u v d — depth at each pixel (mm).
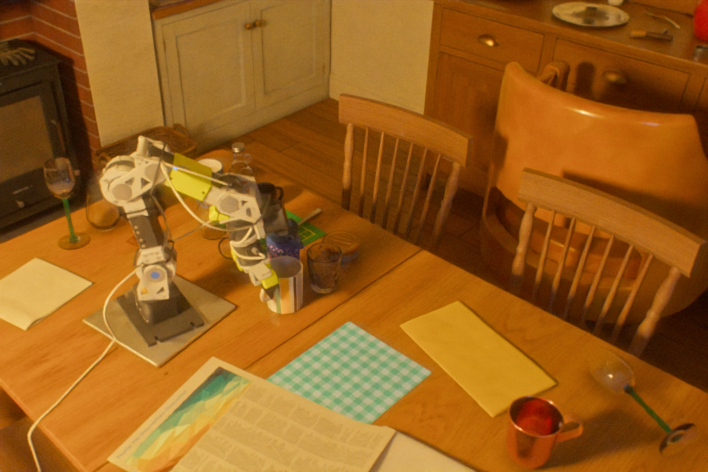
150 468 1270
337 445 1305
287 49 3947
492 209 2356
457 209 3345
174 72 3462
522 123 2004
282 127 4025
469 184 3280
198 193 1396
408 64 3848
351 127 2218
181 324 1547
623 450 1299
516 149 2056
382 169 3645
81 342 1531
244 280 1698
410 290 1666
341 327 1563
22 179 3053
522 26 2782
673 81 2474
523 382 1426
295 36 3951
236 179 1438
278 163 3699
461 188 3495
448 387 1423
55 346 1521
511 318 1586
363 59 4055
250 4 3628
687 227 1961
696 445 1307
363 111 2168
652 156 1827
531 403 1270
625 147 1830
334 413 1369
